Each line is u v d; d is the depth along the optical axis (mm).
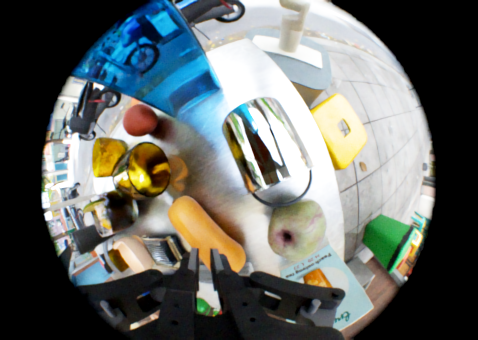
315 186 148
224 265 74
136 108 120
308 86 339
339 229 147
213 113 157
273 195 158
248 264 168
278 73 136
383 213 553
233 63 143
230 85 149
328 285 81
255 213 164
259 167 86
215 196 170
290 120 89
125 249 198
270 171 82
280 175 79
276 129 81
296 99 138
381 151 518
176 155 172
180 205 137
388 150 490
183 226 130
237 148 96
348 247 650
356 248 635
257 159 86
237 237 172
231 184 165
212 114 158
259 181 87
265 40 316
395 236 231
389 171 509
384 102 407
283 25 169
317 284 94
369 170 569
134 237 215
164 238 170
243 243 172
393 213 509
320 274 107
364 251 617
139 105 125
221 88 151
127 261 183
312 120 139
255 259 173
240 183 163
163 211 188
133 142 186
